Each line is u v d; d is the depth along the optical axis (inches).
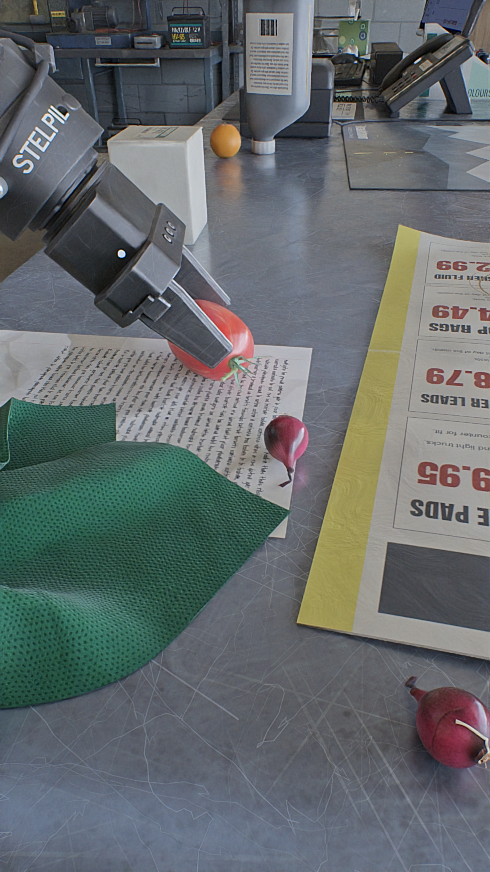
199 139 26.93
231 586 11.63
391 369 17.92
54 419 15.99
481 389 16.75
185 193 25.94
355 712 9.58
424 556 11.93
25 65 13.43
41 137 13.37
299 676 10.09
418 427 15.46
